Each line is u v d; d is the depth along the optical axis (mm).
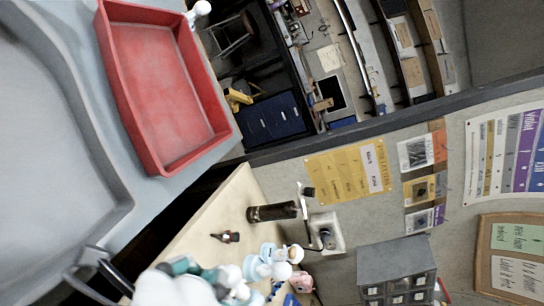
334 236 574
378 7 1616
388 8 1569
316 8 1970
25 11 170
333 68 2180
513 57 1218
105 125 281
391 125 450
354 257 646
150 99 383
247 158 620
